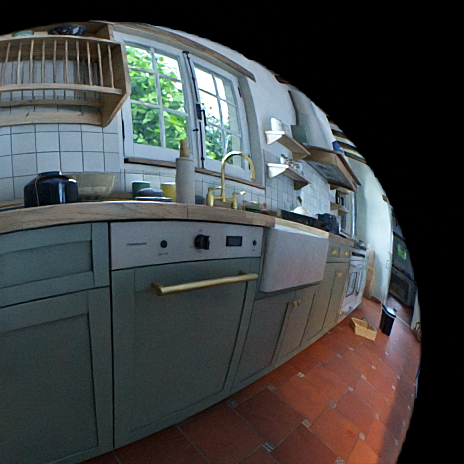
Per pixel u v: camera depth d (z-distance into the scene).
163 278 0.637
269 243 0.734
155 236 0.572
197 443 0.999
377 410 0.844
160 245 0.588
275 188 1.447
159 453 0.977
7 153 0.813
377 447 0.632
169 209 0.526
